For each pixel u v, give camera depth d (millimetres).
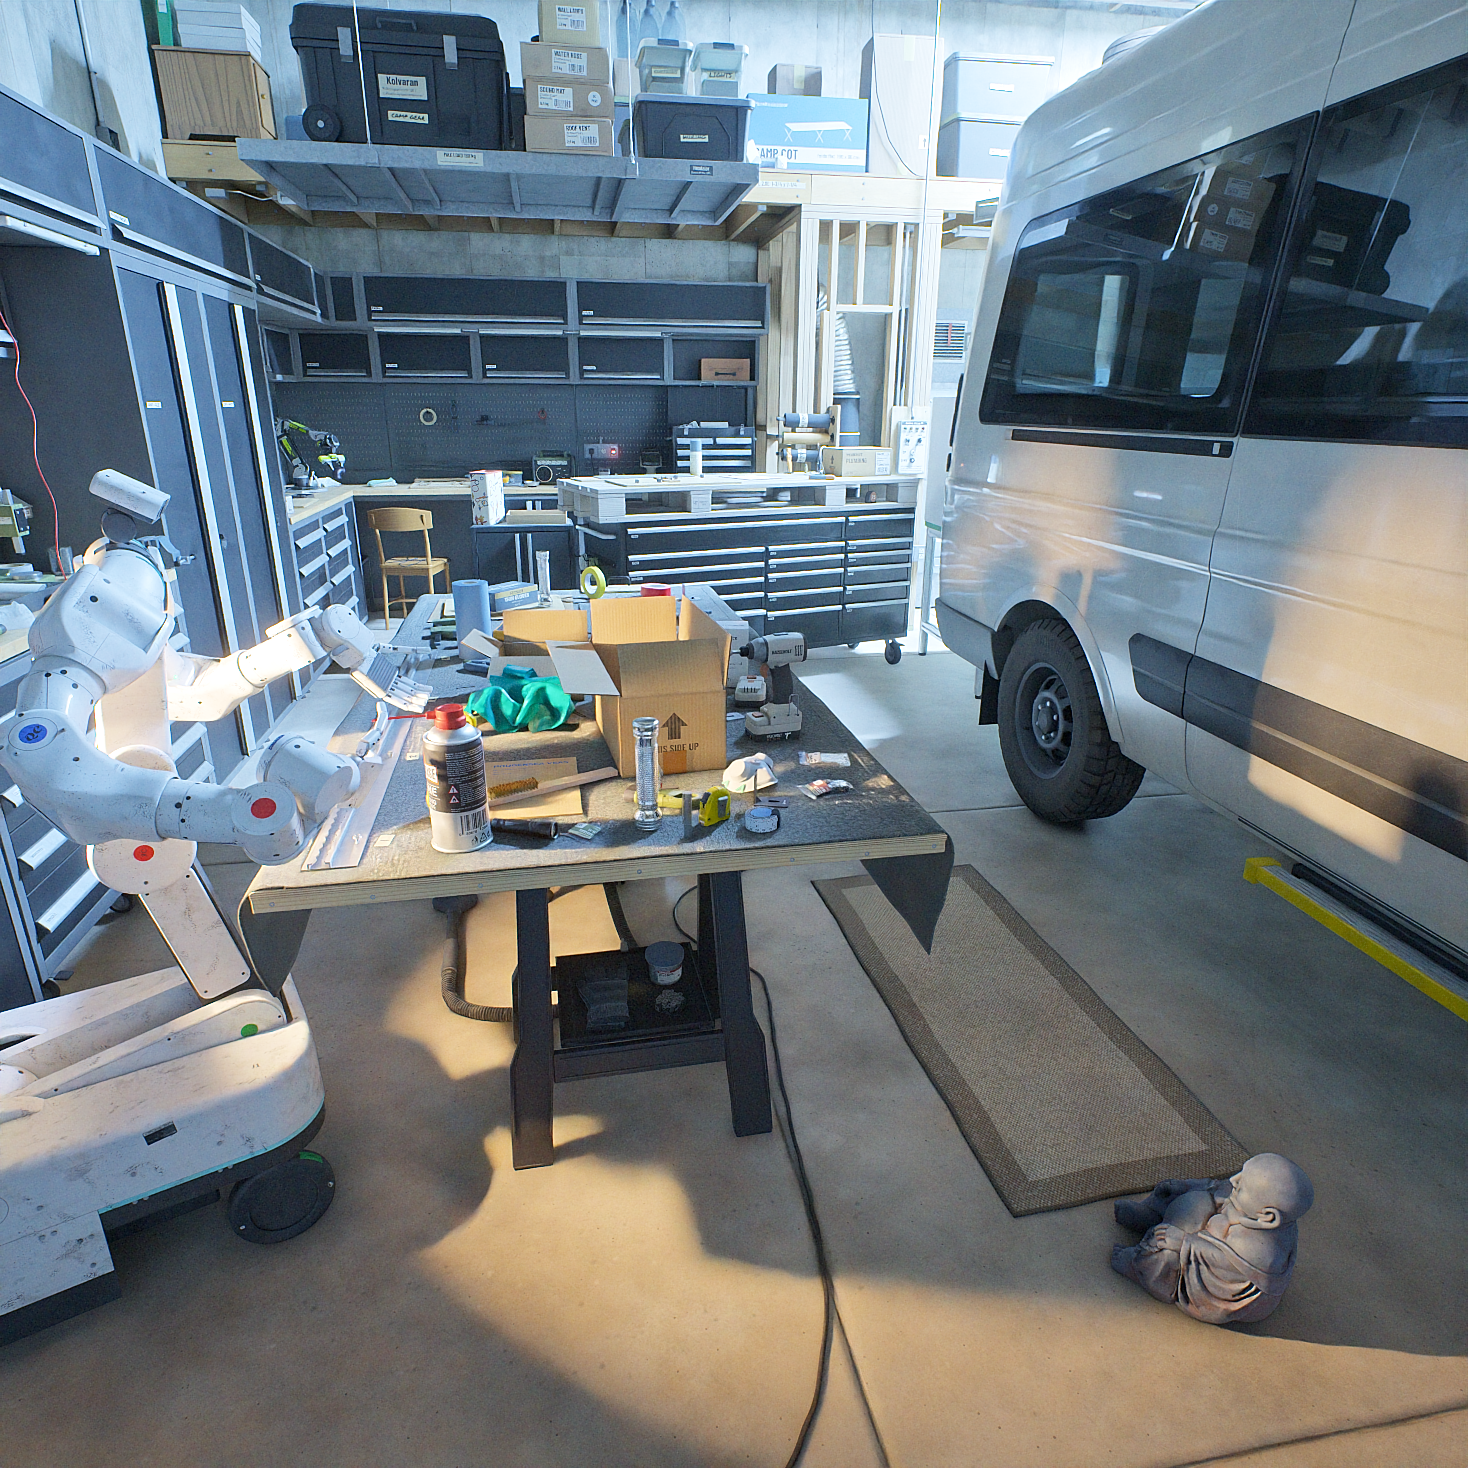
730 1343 1613
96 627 1295
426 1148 2030
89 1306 1613
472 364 6549
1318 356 2196
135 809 1164
